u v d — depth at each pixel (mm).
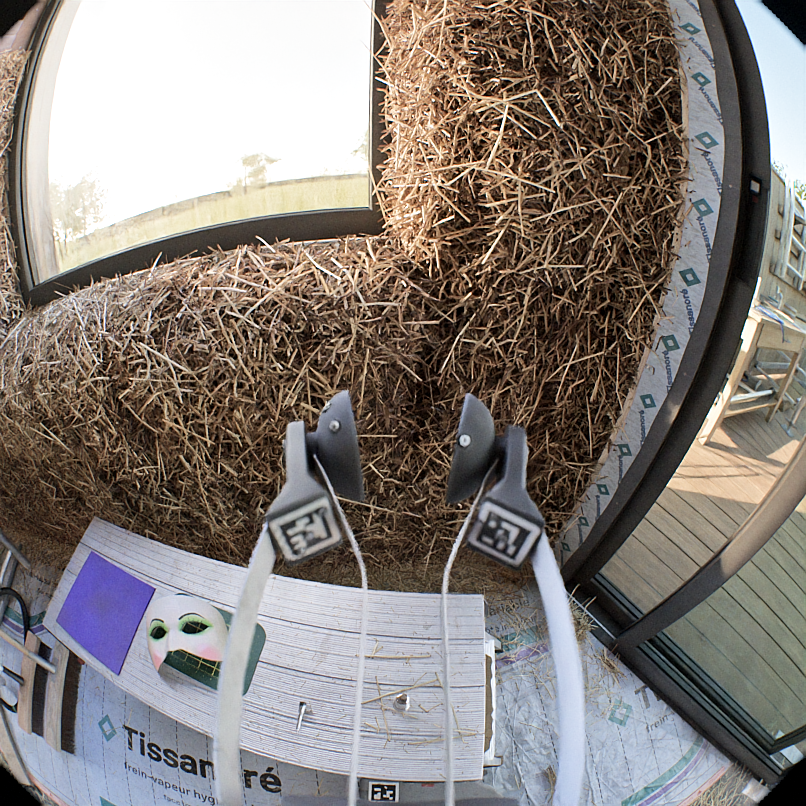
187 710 266
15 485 595
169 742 416
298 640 396
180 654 337
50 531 767
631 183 390
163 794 239
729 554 394
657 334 471
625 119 327
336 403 115
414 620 432
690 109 230
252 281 493
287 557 94
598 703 565
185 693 289
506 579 948
